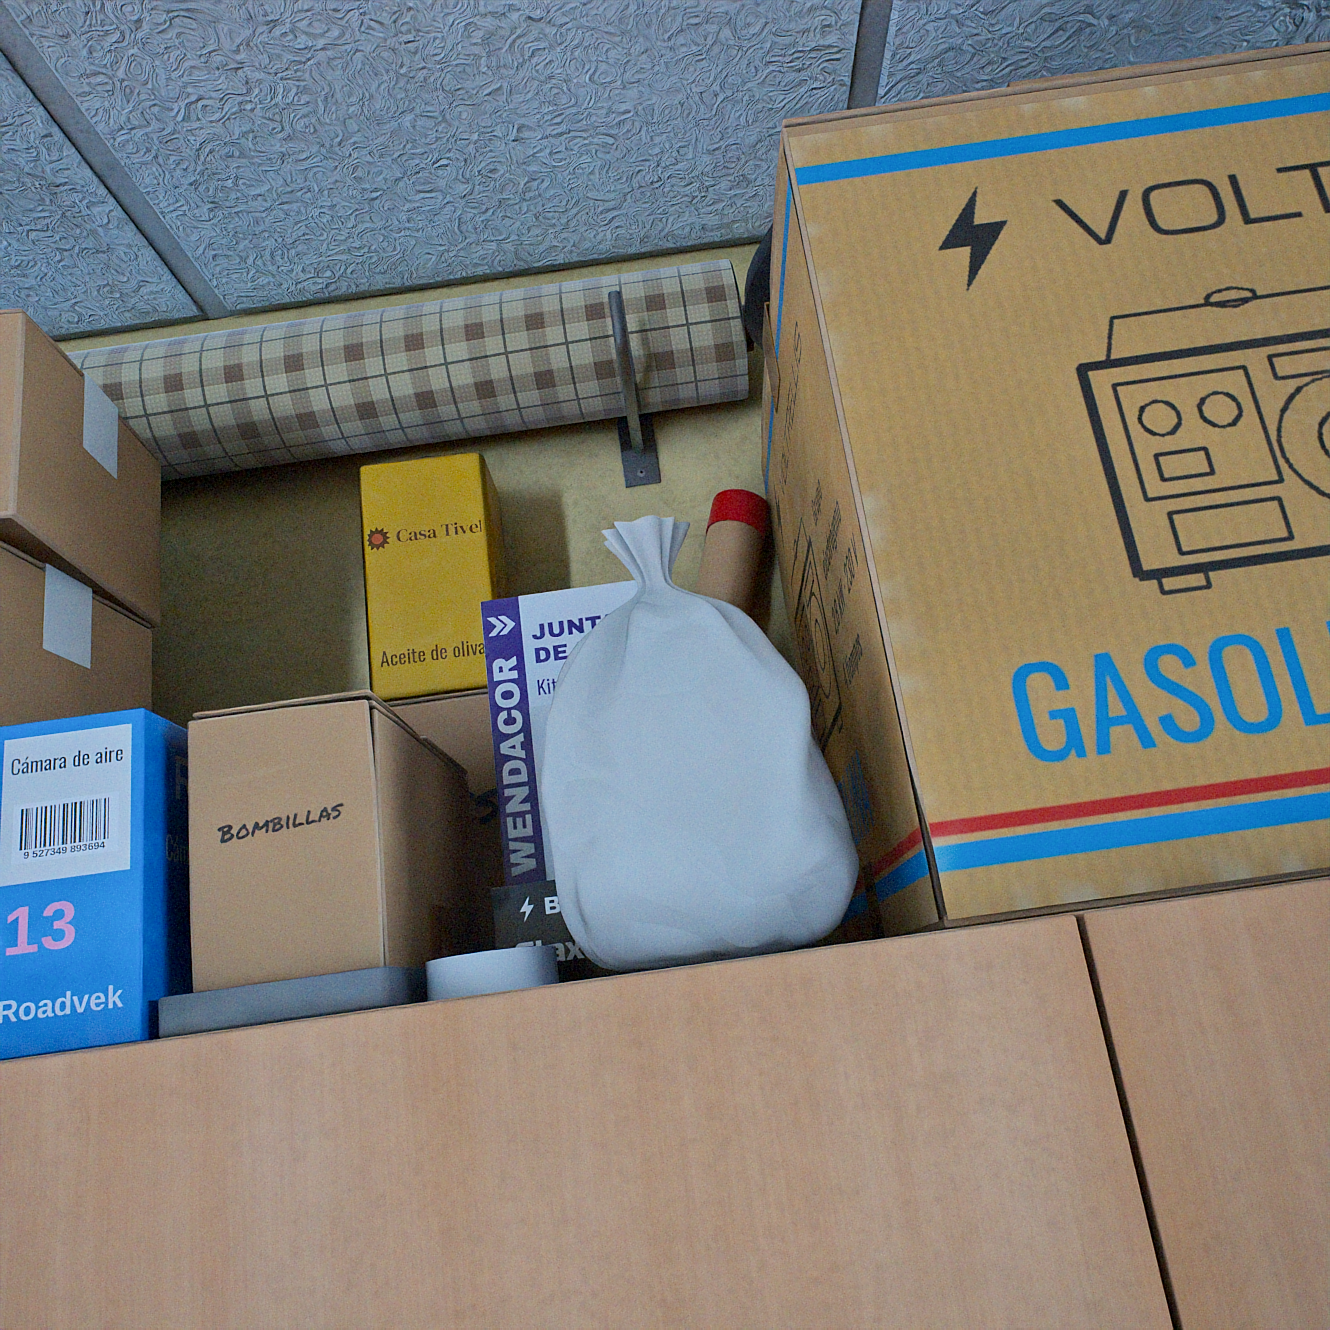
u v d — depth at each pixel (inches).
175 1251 16.66
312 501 38.63
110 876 19.58
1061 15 32.51
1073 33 33.21
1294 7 33.38
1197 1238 16.09
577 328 34.83
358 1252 16.54
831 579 25.05
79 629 28.09
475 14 29.86
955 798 18.92
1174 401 20.91
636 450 38.25
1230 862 18.40
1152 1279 15.96
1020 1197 16.35
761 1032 17.19
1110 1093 16.71
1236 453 20.54
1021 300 21.69
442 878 24.48
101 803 19.97
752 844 19.24
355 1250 16.55
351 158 34.14
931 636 19.78
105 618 29.37
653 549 22.39
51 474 26.66
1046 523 20.31
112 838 19.78
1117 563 20.02
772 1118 16.82
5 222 34.77
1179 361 21.15
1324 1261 15.93
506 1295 16.28
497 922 23.71
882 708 20.90
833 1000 17.28
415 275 39.81
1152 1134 16.52
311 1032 17.49
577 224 38.37
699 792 19.61
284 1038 17.49
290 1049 17.43
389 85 31.71
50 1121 17.28
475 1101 17.08
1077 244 22.01
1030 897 18.38
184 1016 18.93
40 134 31.73
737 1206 16.49
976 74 34.25
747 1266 16.25
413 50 30.69
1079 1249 16.12
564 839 19.79
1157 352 21.22
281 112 32.12
